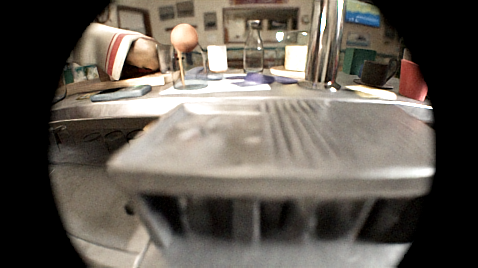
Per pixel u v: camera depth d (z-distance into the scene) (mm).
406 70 370
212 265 256
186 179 173
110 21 2418
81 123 746
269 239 292
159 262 257
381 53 3611
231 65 4016
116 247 277
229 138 273
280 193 175
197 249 278
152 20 3601
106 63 491
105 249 267
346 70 724
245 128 304
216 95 398
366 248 262
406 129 234
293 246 279
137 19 3583
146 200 226
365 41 3524
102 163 498
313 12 365
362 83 510
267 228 311
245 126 311
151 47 524
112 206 361
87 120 735
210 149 245
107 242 284
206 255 270
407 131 232
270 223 320
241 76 611
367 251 257
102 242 282
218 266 254
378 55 3645
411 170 153
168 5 3431
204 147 250
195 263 258
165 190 184
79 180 434
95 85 550
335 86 417
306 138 210
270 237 295
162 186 181
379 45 3524
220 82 533
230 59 3954
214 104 365
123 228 314
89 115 420
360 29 3410
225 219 330
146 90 445
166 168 171
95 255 254
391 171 156
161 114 408
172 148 250
